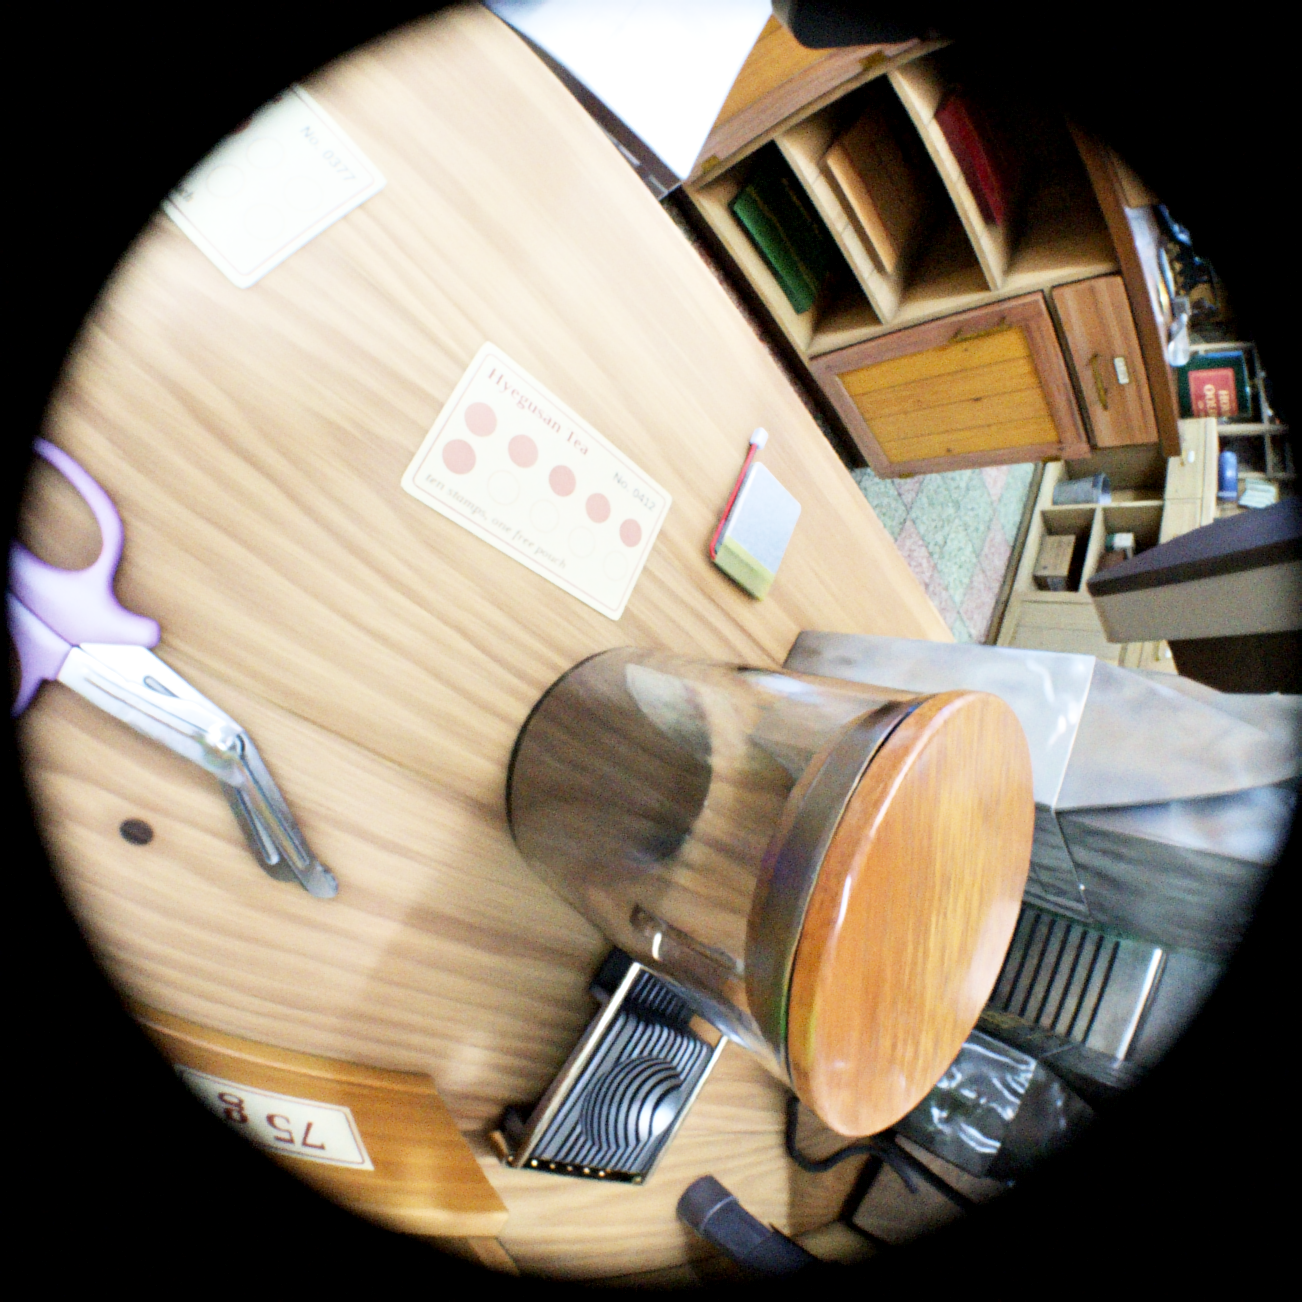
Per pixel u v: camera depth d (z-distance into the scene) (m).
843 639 0.255
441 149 0.154
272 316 0.133
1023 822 0.140
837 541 0.290
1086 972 0.367
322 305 0.141
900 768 0.096
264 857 0.139
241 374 0.131
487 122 0.162
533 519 0.184
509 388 0.175
